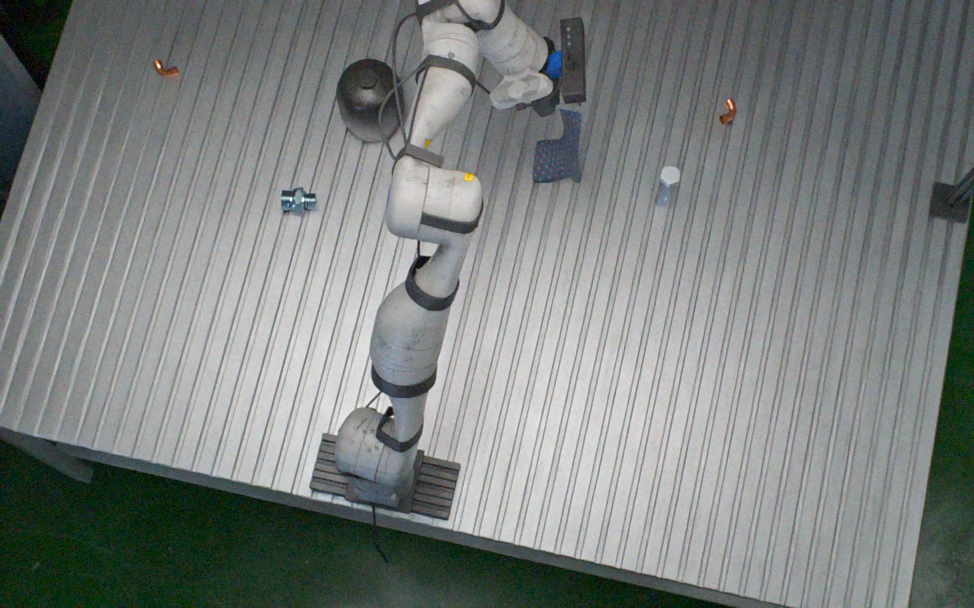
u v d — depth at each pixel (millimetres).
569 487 2407
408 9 2598
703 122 2553
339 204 2508
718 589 2370
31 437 2776
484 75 2582
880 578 2366
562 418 2424
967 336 3349
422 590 3193
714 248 2498
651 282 2482
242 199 2507
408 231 1792
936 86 2577
